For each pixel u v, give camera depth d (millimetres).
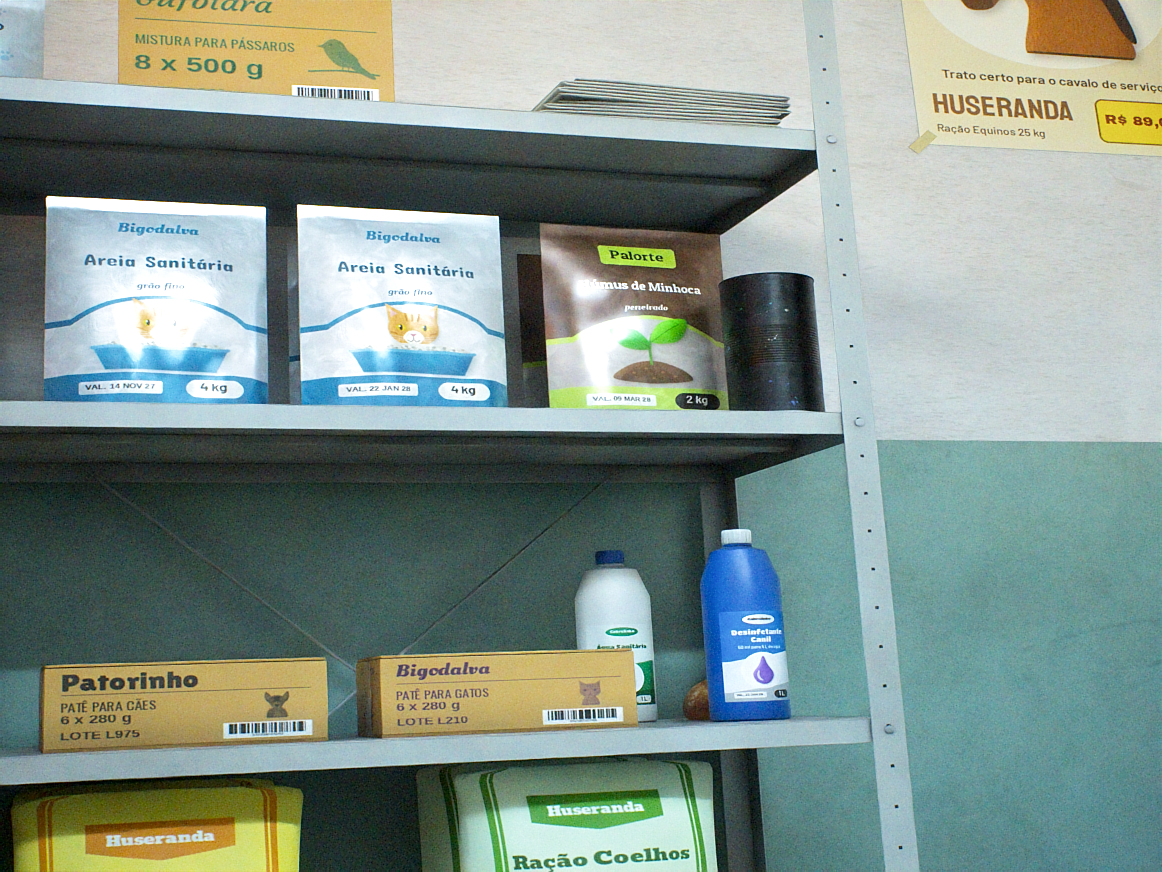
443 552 2110
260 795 1644
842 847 2168
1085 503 2395
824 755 2191
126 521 2007
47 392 1704
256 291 1788
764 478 2261
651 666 1974
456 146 1896
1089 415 2433
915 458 2334
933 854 2202
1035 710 2294
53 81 1650
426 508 2117
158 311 1727
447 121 1761
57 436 1751
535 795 1712
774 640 1844
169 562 2010
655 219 2222
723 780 2106
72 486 1999
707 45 2397
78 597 1971
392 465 2076
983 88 2515
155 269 1745
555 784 1727
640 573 2178
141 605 1989
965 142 2483
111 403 1592
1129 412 2454
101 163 1909
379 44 1842
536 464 2130
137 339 1705
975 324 2415
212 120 1782
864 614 1760
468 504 2134
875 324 2367
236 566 2032
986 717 2271
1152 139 2584
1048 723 2295
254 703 1616
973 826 2227
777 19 2441
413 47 2264
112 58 2140
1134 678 2351
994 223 2465
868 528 1785
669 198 2129
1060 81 2560
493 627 2105
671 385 1897
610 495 2192
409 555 2096
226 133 1824
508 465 2119
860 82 2457
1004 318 2431
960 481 2346
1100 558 2381
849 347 1831
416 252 1827
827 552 2261
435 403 1770
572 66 2327
